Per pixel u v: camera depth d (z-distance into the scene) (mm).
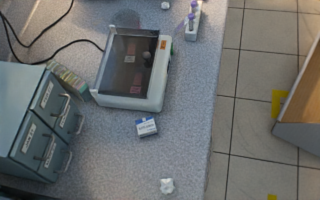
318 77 1625
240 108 1604
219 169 1470
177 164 728
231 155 1494
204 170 715
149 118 768
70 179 745
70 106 761
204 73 837
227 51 1782
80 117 822
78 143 787
